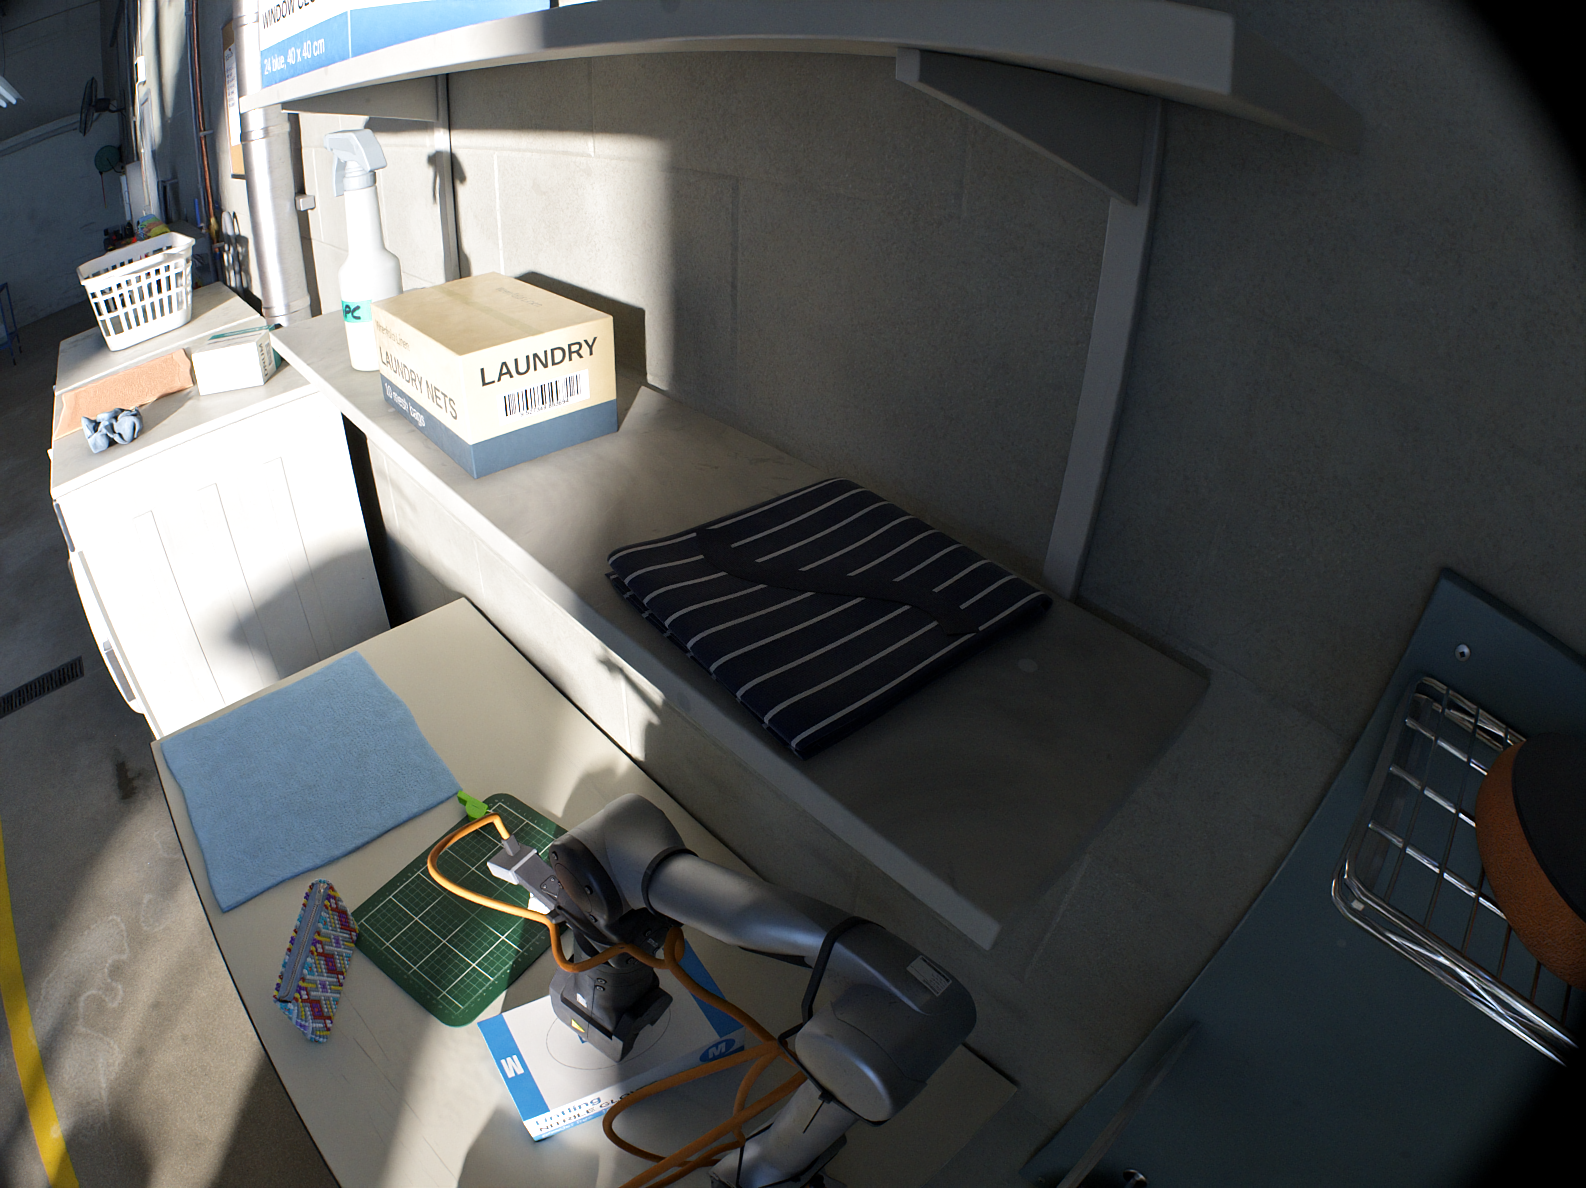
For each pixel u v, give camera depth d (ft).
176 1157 4.088
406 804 3.525
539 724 3.988
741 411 2.347
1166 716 1.399
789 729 1.332
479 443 2.025
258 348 4.676
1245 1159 1.705
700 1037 2.513
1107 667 1.511
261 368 4.743
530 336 1.978
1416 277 0.924
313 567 5.316
